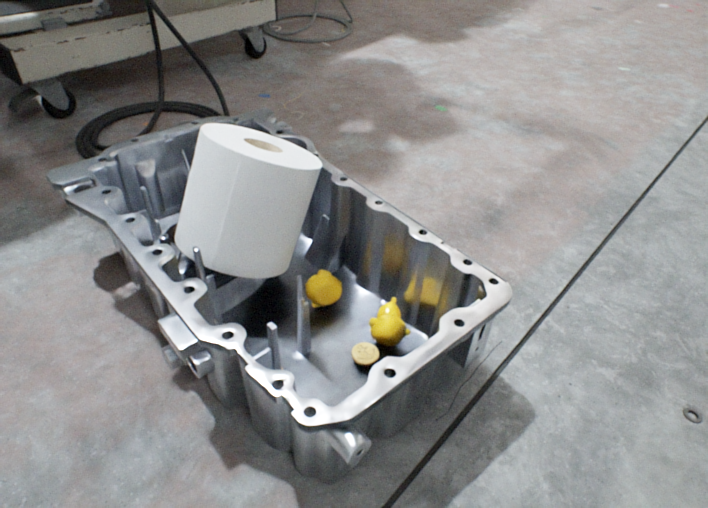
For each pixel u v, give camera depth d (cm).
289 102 93.2
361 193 51.4
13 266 57.0
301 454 37.3
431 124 89.0
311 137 83.3
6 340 49.2
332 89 98.5
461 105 95.7
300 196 47.7
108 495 38.5
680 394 48.0
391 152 80.7
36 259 58.0
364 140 83.4
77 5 94.7
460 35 128.0
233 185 44.7
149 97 92.1
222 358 39.2
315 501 38.9
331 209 55.1
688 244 66.0
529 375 48.9
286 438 39.9
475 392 47.1
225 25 96.9
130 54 85.8
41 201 66.5
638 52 124.1
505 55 118.2
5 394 44.7
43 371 46.7
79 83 95.3
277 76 102.2
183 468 40.4
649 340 53.0
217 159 44.6
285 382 33.8
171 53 109.3
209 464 40.7
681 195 75.0
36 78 76.8
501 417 45.2
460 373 46.1
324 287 51.2
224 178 44.7
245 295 54.0
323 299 51.7
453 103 96.2
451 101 96.9
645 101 101.2
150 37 87.0
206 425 43.3
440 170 77.2
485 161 80.0
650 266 62.2
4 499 38.1
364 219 51.4
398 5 146.5
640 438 44.3
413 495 39.6
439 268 46.4
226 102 92.0
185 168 62.0
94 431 42.4
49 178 50.8
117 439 42.0
